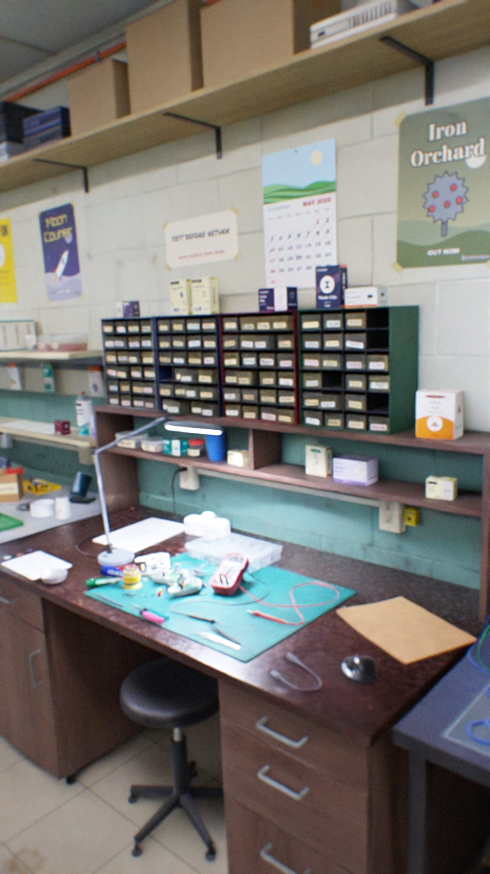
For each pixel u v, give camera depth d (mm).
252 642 1574
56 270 2930
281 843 1463
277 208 2070
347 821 1318
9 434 3423
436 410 1663
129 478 2742
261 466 2149
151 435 2680
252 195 2132
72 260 2837
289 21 1650
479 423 1753
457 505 1665
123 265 2620
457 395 1645
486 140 1621
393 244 1832
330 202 1940
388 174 1808
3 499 2896
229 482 2424
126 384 2530
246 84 1780
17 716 2267
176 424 1857
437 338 1793
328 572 1986
